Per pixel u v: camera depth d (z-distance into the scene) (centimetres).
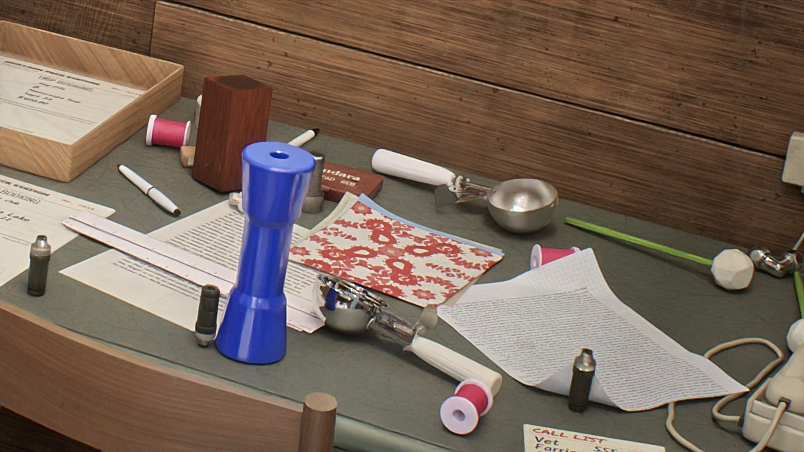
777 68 256.6
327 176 260.2
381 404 212.8
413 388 216.6
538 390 219.4
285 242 215.1
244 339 216.6
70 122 268.3
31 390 190.8
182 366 215.7
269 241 214.3
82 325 220.8
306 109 281.5
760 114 258.6
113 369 185.6
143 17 287.7
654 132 264.1
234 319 217.0
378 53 275.9
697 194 263.8
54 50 287.3
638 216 267.2
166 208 249.2
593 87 265.8
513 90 270.1
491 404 211.3
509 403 216.1
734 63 258.4
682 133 263.0
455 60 272.0
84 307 224.6
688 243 258.6
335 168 262.9
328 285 228.4
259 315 216.1
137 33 288.5
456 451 206.2
